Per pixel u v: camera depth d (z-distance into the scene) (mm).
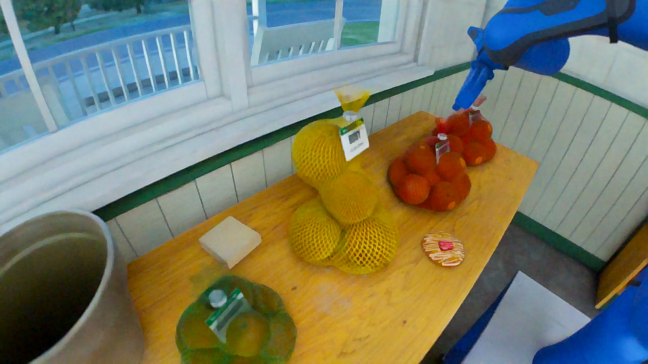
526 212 1705
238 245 555
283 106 725
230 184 720
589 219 1412
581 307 1292
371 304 502
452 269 566
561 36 337
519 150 1583
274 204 691
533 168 890
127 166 501
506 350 534
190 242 585
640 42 266
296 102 749
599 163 1267
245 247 555
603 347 348
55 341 346
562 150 1395
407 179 681
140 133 518
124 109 506
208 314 356
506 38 406
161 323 441
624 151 1147
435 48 1171
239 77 624
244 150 688
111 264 285
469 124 821
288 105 731
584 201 1401
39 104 385
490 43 435
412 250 602
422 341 448
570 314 592
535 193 1613
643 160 1088
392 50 1060
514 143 1598
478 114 826
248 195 787
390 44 1032
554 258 1565
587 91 1178
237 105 658
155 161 516
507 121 1564
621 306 353
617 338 329
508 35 401
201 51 566
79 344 225
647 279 276
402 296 516
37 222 325
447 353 1031
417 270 563
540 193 1588
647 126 1020
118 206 509
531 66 442
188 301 480
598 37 1039
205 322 327
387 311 492
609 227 1335
